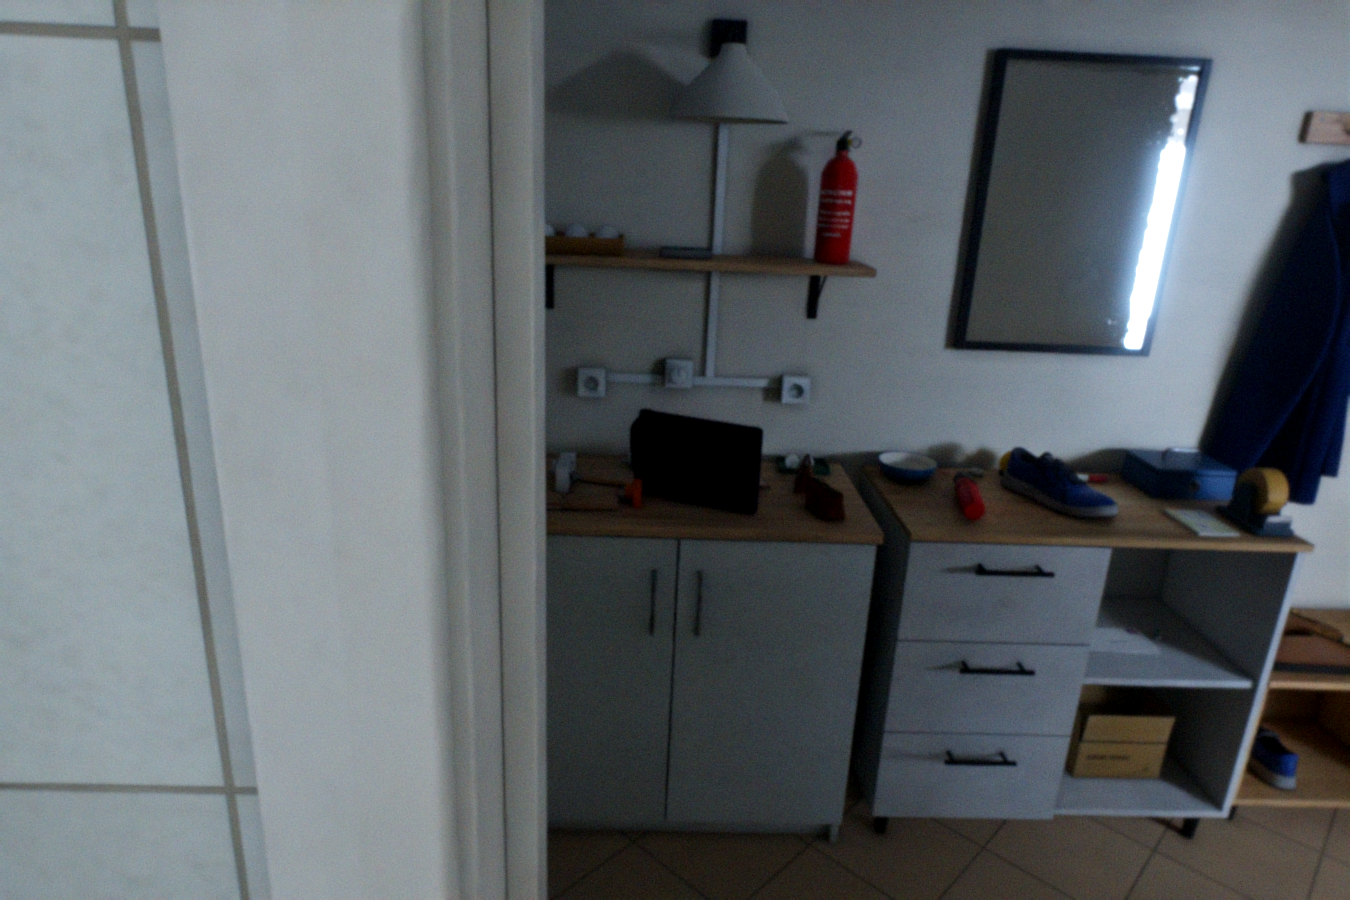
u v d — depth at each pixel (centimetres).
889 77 200.4
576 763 202.6
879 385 223.4
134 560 22.7
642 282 213.7
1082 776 223.4
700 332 217.9
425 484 21.2
